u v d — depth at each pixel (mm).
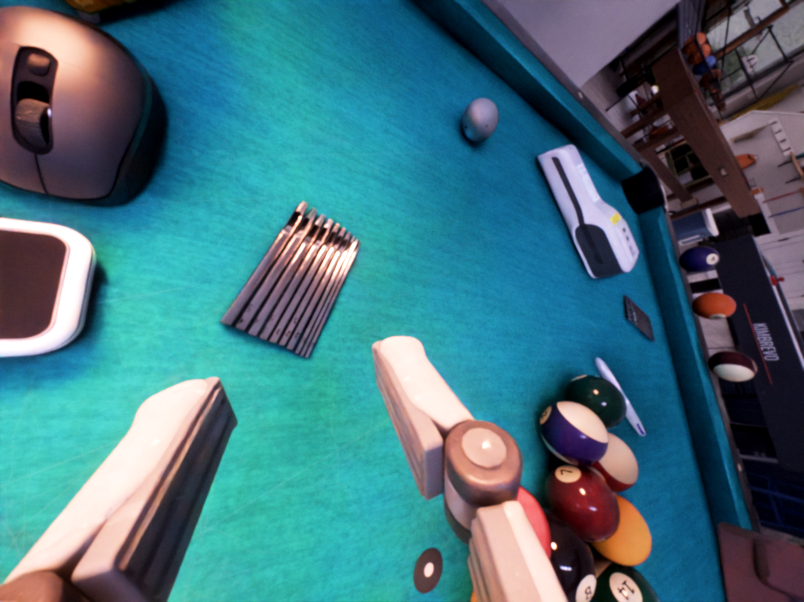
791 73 4547
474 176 308
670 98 1948
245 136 178
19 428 105
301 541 143
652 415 410
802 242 3687
